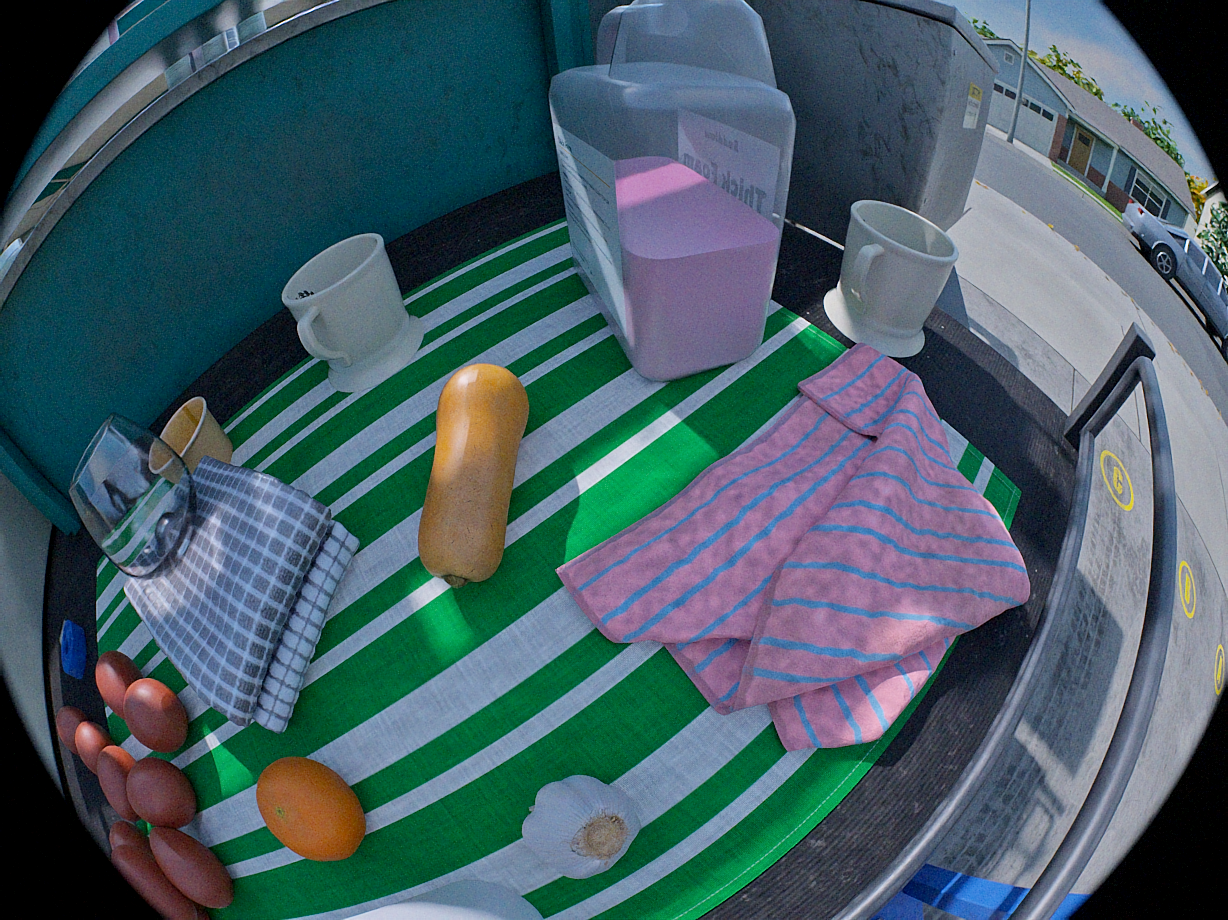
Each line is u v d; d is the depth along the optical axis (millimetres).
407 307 398
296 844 93
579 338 343
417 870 126
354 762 163
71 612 174
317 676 193
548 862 112
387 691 191
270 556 173
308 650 185
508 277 409
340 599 224
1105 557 575
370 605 222
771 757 163
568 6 372
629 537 234
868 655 159
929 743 149
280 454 298
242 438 315
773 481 231
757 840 136
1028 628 170
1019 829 281
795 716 169
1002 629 175
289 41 219
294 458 294
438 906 84
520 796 159
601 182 220
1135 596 468
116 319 248
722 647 198
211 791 123
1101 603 512
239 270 373
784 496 221
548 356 333
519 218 499
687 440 277
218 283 358
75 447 241
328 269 317
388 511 260
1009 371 300
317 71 276
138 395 323
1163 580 54
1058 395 913
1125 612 461
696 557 211
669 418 289
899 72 254
